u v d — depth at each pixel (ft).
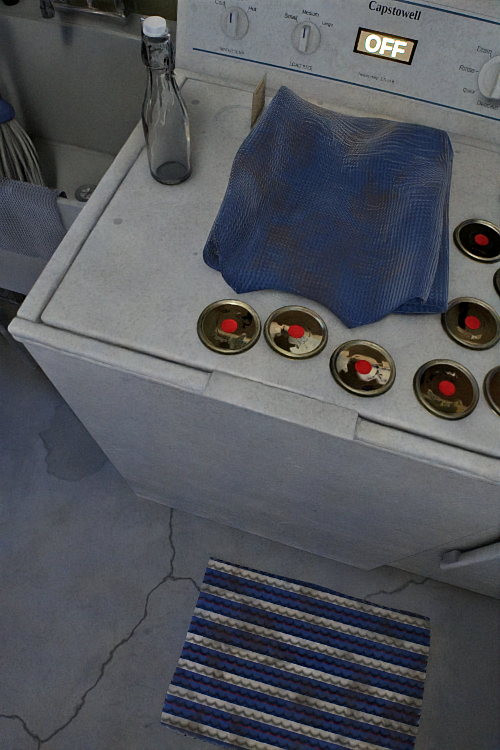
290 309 1.943
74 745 3.727
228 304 1.948
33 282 3.276
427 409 1.782
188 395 1.948
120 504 4.579
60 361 2.056
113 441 2.979
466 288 2.047
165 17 3.243
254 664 4.020
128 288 1.980
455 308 1.983
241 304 1.942
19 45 3.389
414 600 4.302
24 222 2.692
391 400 1.806
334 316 1.958
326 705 3.904
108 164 4.042
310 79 2.529
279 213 2.106
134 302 1.951
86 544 4.408
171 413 2.199
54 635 4.070
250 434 2.124
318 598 4.265
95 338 1.916
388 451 1.799
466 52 2.263
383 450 1.803
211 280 2.012
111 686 3.923
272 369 1.843
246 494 3.125
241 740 3.776
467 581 3.945
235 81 2.626
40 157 4.056
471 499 2.007
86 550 4.386
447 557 3.230
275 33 2.427
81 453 4.779
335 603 4.252
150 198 2.201
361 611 4.230
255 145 2.040
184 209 2.178
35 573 4.280
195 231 2.124
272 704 3.895
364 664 4.047
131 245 2.078
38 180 3.496
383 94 2.482
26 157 3.407
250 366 1.845
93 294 1.961
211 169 2.296
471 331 1.936
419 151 2.124
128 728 3.797
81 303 1.940
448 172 2.078
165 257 2.056
